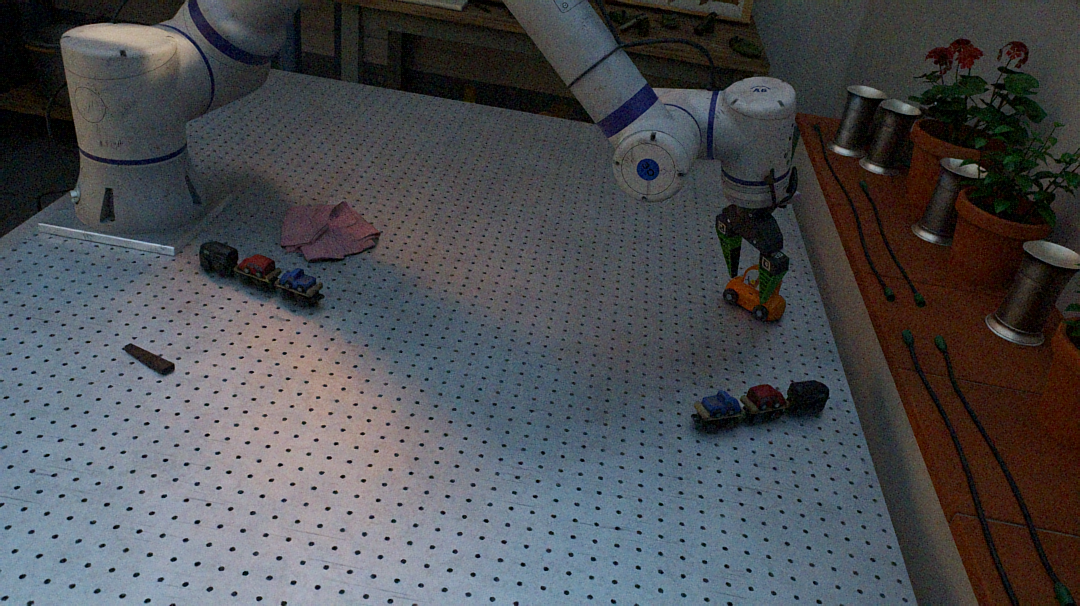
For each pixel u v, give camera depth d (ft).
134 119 4.068
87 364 3.497
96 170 4.197
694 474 3.422
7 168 9.743
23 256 4.102
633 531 3.117
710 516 3.234
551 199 5.468
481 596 2.784
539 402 3.681
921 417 3.576
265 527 2.906
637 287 4.639
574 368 3.926
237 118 5.887
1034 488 3.278
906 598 3.019
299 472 3.144
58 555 2.702
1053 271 4.008
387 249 4.627
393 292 4.269
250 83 4.760
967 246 4.644
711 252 5.116
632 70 3.503
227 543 2.829
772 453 3.599
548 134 6.422
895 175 6.021
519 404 3.651
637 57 8.166
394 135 6.004
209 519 2.903
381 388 3.618
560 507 3.170
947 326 4.269
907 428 3.815
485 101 10.611
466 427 3.479
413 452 3.314
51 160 10.057
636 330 4.271
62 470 3.001
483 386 3.723
